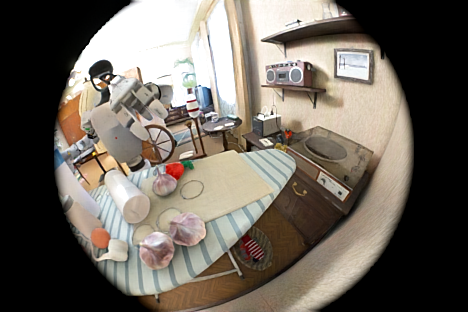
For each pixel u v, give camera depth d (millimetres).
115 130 355
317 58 568
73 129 1825
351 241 141
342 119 591
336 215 385
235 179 268
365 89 382
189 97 1030
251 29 939
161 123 1832
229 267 644
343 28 272
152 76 2953
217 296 453
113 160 2276
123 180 212
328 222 431
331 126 686
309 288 103
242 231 169
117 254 93
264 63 1041
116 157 397
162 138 1782
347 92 494
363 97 411
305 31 446
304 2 365
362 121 465
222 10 1057
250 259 680
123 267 94
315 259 270
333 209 400
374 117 386
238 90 1396
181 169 289
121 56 1979
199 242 153
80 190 138
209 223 183
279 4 517
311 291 89
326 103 662
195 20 1675
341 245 177
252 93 1438
